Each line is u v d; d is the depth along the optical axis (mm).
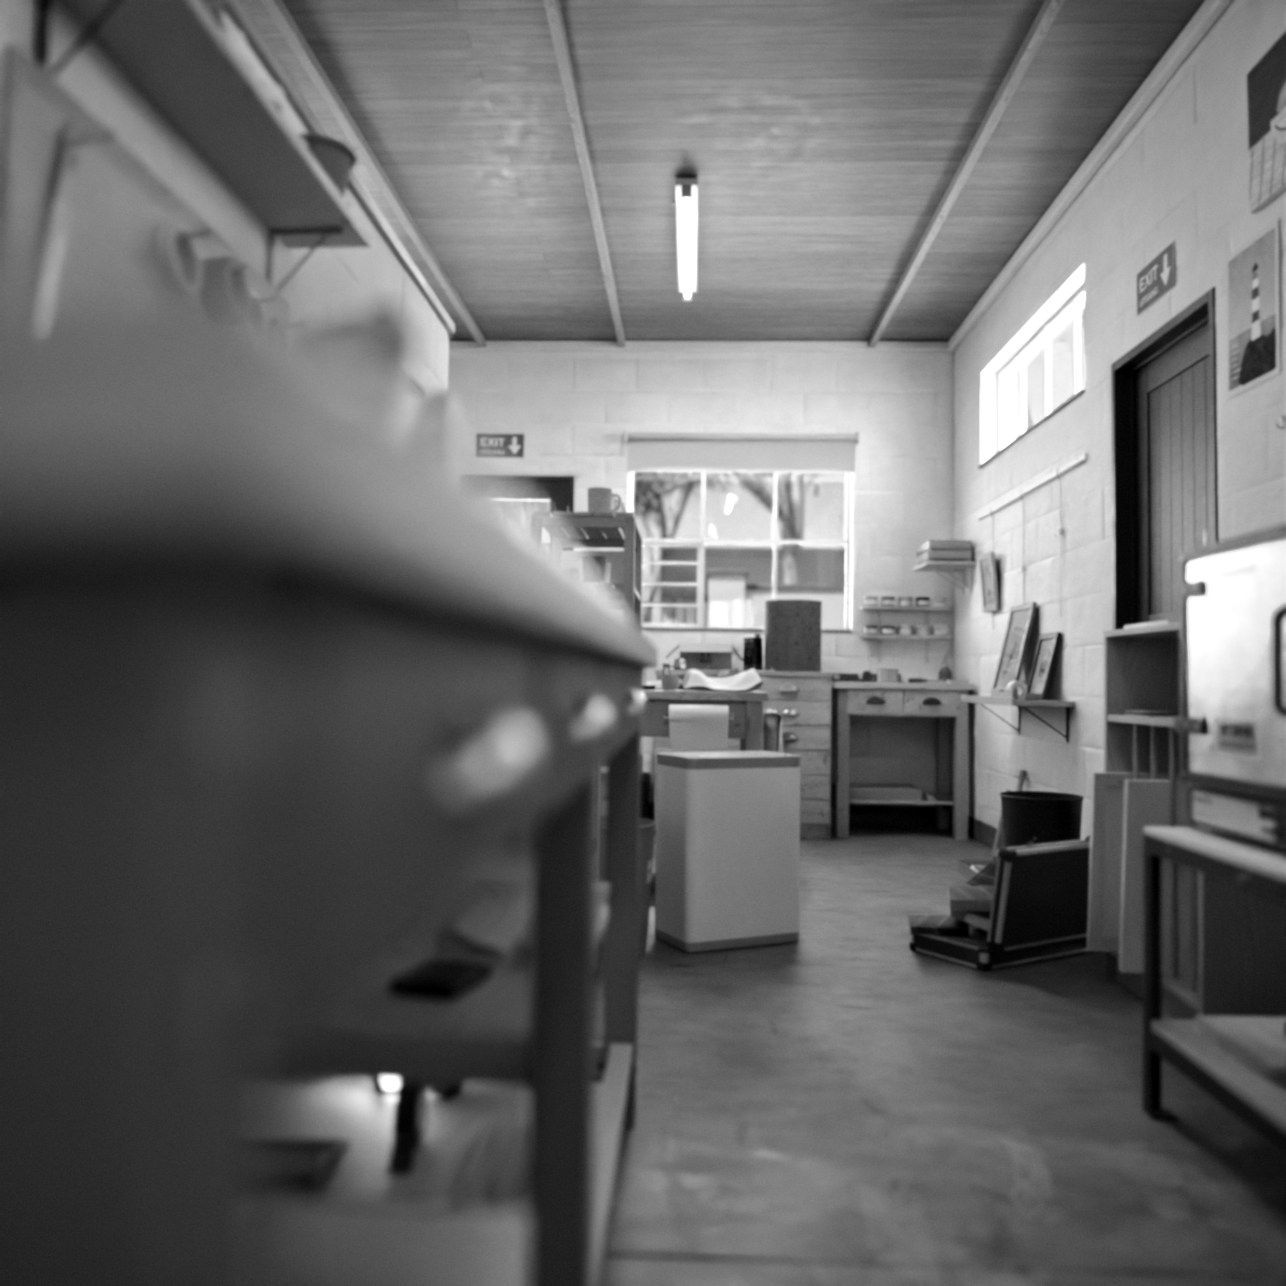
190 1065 210
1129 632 3002
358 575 296
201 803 214
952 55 3591
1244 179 3113
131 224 1564
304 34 3525
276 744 252
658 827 3584
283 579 255
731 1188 1812
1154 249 3730
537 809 691
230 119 1703
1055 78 3715
